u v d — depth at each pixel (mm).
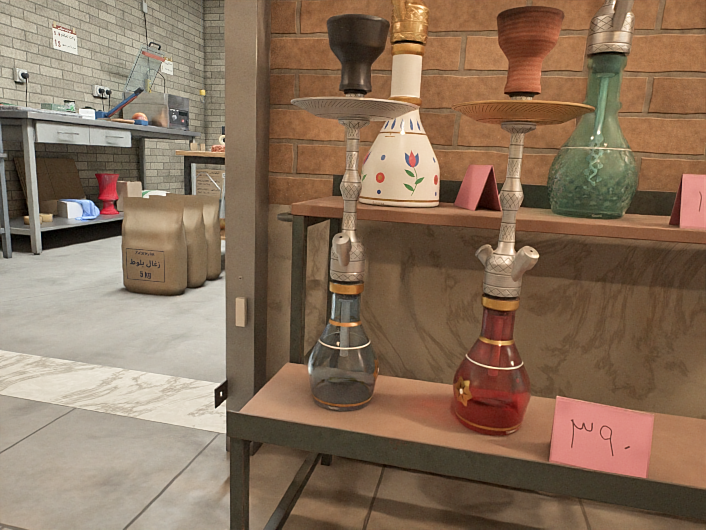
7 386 1434
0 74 3470
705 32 874
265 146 1067
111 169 4595
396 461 610
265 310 1147
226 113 1023
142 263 2387
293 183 1090
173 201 2380
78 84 4138
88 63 4221
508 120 599
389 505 1009
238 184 1044
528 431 670
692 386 980
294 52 1040
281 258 1127
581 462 590
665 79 900
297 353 858
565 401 603
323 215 804
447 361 1083
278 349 1169
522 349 1042
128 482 1043
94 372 1549
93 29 4241
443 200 988
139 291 2431
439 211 793
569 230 725
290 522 949
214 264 2732
